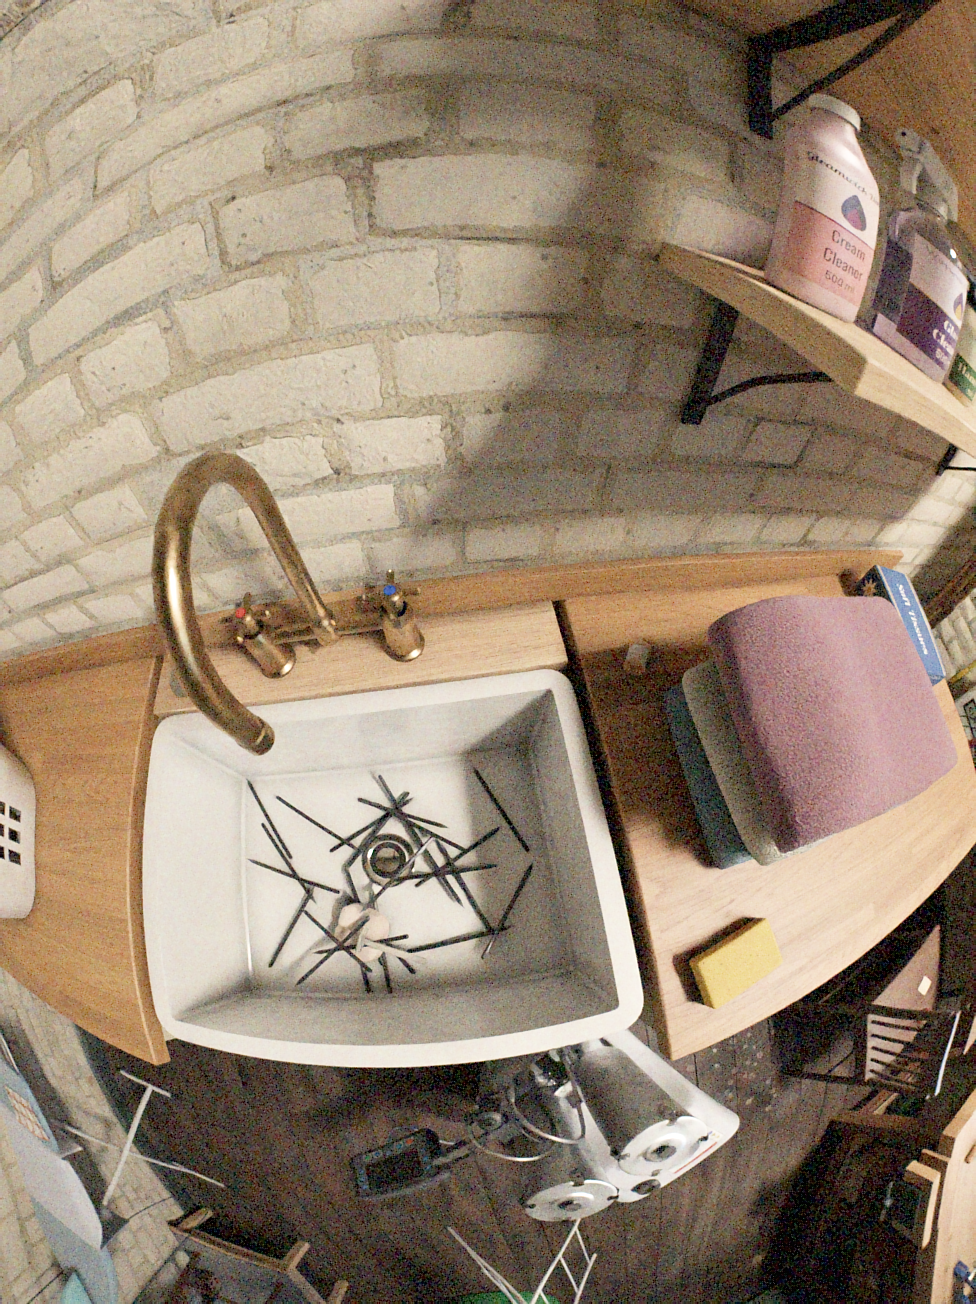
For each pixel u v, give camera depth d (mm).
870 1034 485
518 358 309
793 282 146
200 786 549
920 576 750
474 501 446
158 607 180
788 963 343
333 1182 550
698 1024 320
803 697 303
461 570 543
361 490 409
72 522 326
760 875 403
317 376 291
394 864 629
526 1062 781
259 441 331
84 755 450
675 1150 298
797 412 368
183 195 114
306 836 646
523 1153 437
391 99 95
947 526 573
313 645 555
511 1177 636
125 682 513
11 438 202
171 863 432
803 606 336
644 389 345
